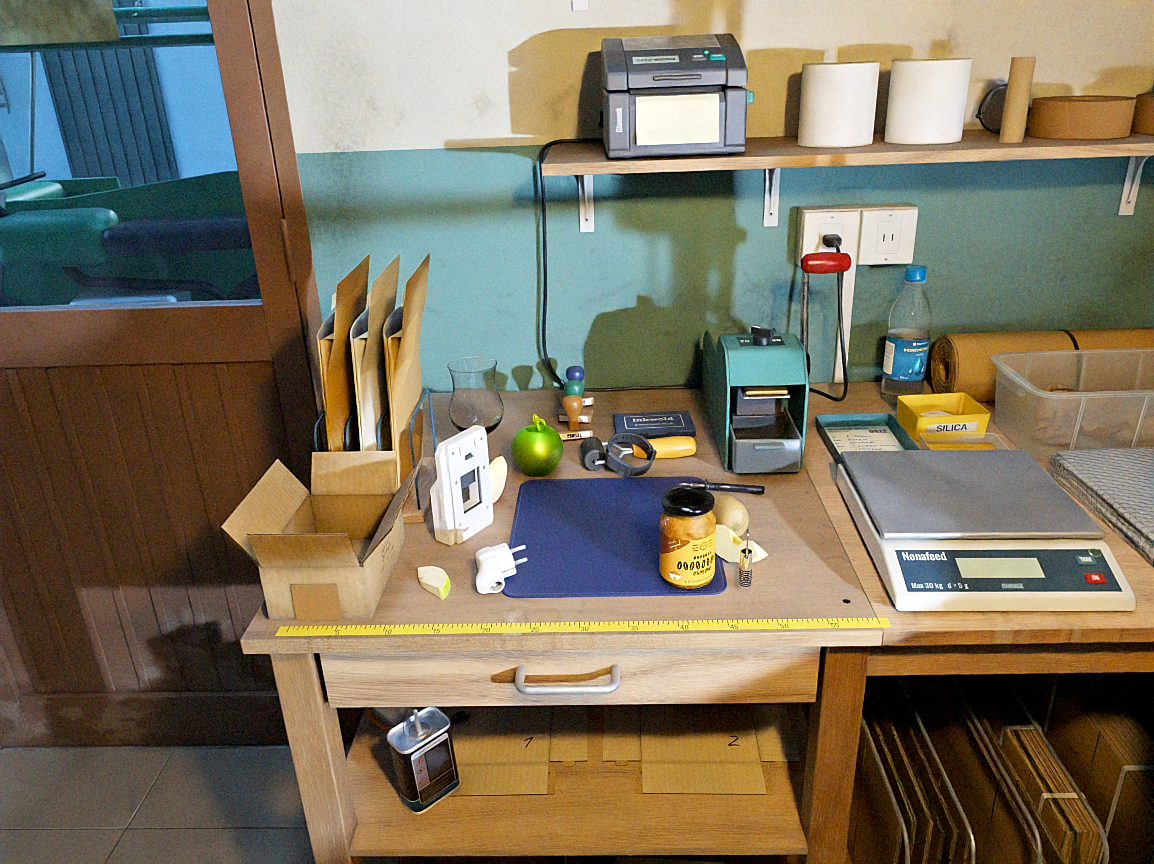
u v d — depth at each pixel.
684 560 0.921
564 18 1.291
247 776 1.803
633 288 1.450
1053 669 0.933
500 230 1.418
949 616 0.889
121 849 1.647
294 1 1.291
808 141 1.202
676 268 1.435
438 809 1.107
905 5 1.272
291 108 1.351
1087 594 0.880
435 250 1.434
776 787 1.120
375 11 1.293
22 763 1.860
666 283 1.446
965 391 1.347
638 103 1.109
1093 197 1.373
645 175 1.377
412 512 1.106
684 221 1.404
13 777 1.824
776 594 0.935
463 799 1.121
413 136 1.363
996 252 1.411
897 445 1.252
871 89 1.165
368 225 1.420
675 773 1.144
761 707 1.249
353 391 1.110
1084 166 1.355
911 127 1.179
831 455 1.239
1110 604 0.878
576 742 1.200
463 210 1.406
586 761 1.170
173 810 1.728
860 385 1.481
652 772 1.147
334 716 1.013
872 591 0.934
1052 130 1.181
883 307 1.453
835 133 1.177
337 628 0.908
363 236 1.427
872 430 1.301
